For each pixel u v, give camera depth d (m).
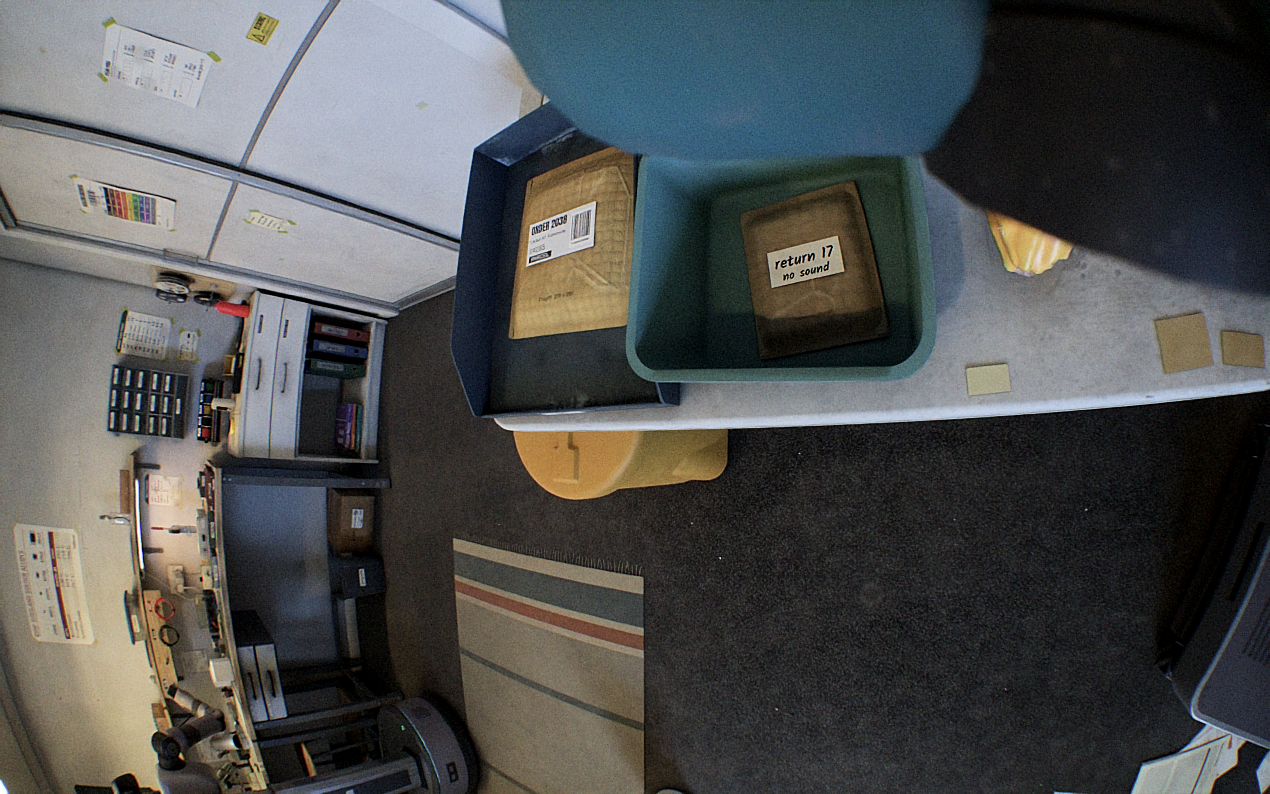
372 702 1.858
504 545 1.615
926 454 0.893
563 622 1.413
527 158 0.566
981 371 0.268
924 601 0.844
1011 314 0.258
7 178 0.453
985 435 0.821
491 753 1.572
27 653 0.658
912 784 0.747
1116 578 0.590
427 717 1.607
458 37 0.631
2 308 0.810
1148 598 0.528
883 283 0.313
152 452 1.566
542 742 1.414
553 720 1.395
